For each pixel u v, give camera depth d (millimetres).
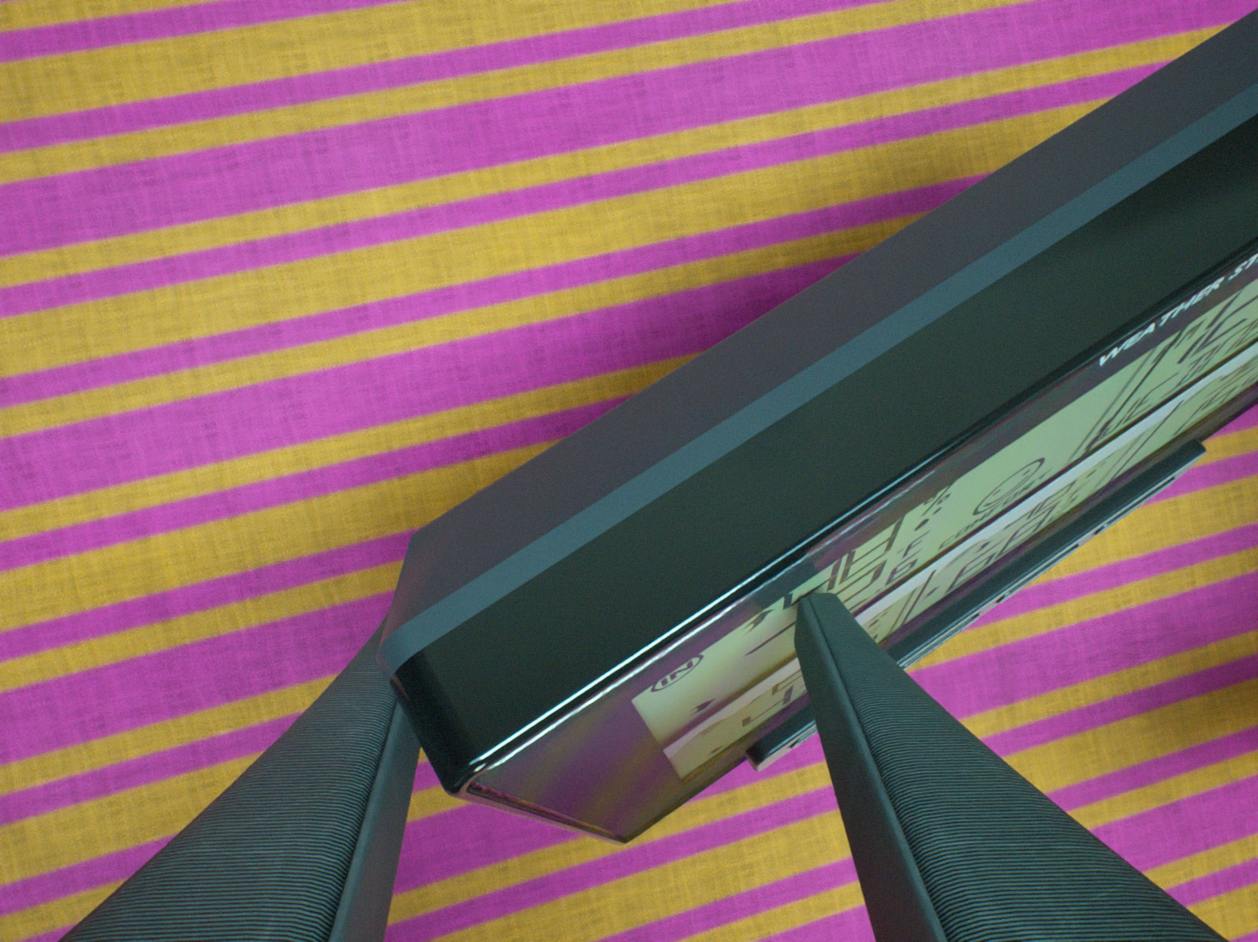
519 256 281
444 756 84
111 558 263
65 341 261
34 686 260
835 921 298
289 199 270
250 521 269
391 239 275
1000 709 307
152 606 265
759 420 93
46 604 260
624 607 87
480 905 280
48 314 260
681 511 90
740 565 87
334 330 272
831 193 297
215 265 267
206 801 267
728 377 99
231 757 268
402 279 276
